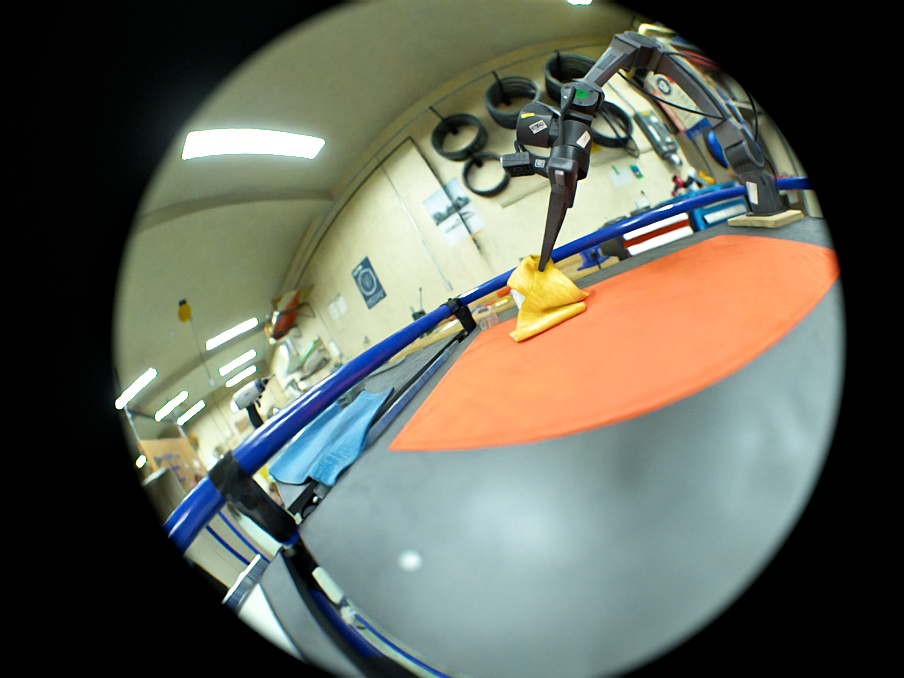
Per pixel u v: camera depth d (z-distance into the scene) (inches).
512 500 2.69
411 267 81.25
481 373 8.21
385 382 16.35
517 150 8.94
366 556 2.15
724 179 22.73
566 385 4.77
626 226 11.90
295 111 19.38
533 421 4.25
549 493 2.50
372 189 70.47
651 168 37.64
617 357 4.53
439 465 4.30
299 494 4.83
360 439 7.83
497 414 5.17
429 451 5.00
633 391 3.31
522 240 64.65
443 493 3.41
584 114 5.83
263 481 88.60
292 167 42.84
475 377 8.14
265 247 71.74
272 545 25.21
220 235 35.42
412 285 84.60
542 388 5.21
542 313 10.62
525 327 9.15
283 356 175.48
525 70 30.59
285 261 99.64
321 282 103.22
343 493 4.36
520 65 29.34
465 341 15.22
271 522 2.50
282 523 2.83
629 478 1.98
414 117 50.92
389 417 10.12
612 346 5.07
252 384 16.67
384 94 35.01
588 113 5.95
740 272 3.11
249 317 112.02
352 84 22.88
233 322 93.81
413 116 50.71
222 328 83.45
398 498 3.65
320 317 116.35
